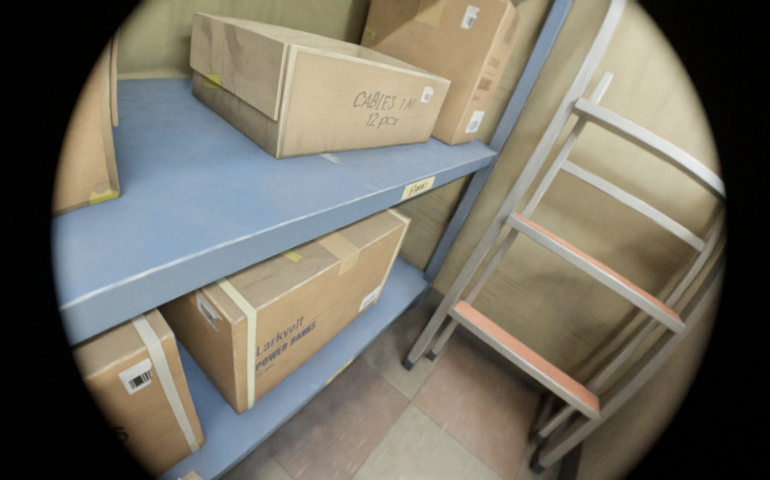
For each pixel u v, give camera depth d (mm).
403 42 555
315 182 287
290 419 589
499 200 738
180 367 280
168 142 263
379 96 367
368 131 389
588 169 603
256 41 261
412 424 659
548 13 549
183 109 336
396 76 370
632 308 625
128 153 228
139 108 305
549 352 778
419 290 862
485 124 701
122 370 218
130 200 186
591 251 647
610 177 582
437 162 461
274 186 258
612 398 527
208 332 388
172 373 274
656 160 522
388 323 736
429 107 475
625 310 635
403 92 400
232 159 274
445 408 715
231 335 337
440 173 436
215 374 447
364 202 301
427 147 514
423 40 532
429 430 658
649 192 546
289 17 531
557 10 513
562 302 720
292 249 452
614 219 600
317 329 539
